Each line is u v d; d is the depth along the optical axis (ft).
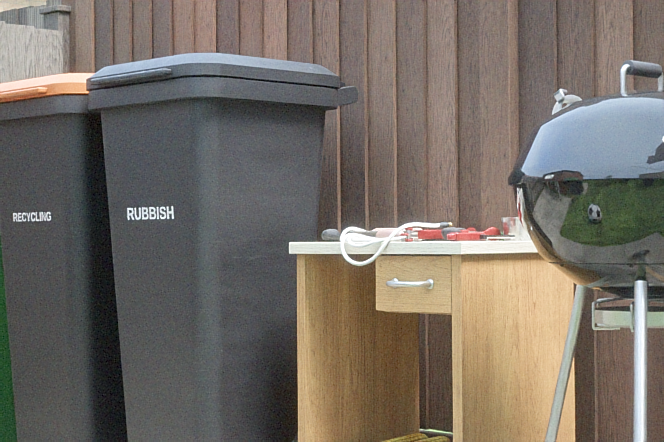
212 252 10.101
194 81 9.937
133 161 10.582
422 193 11.204
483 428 9.093
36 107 11.341
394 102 11.446
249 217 10.312
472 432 9.013
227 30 12.985
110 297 11.447
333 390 10.201
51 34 14.731
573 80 10.177
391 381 10.640
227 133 10.132
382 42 11.553
